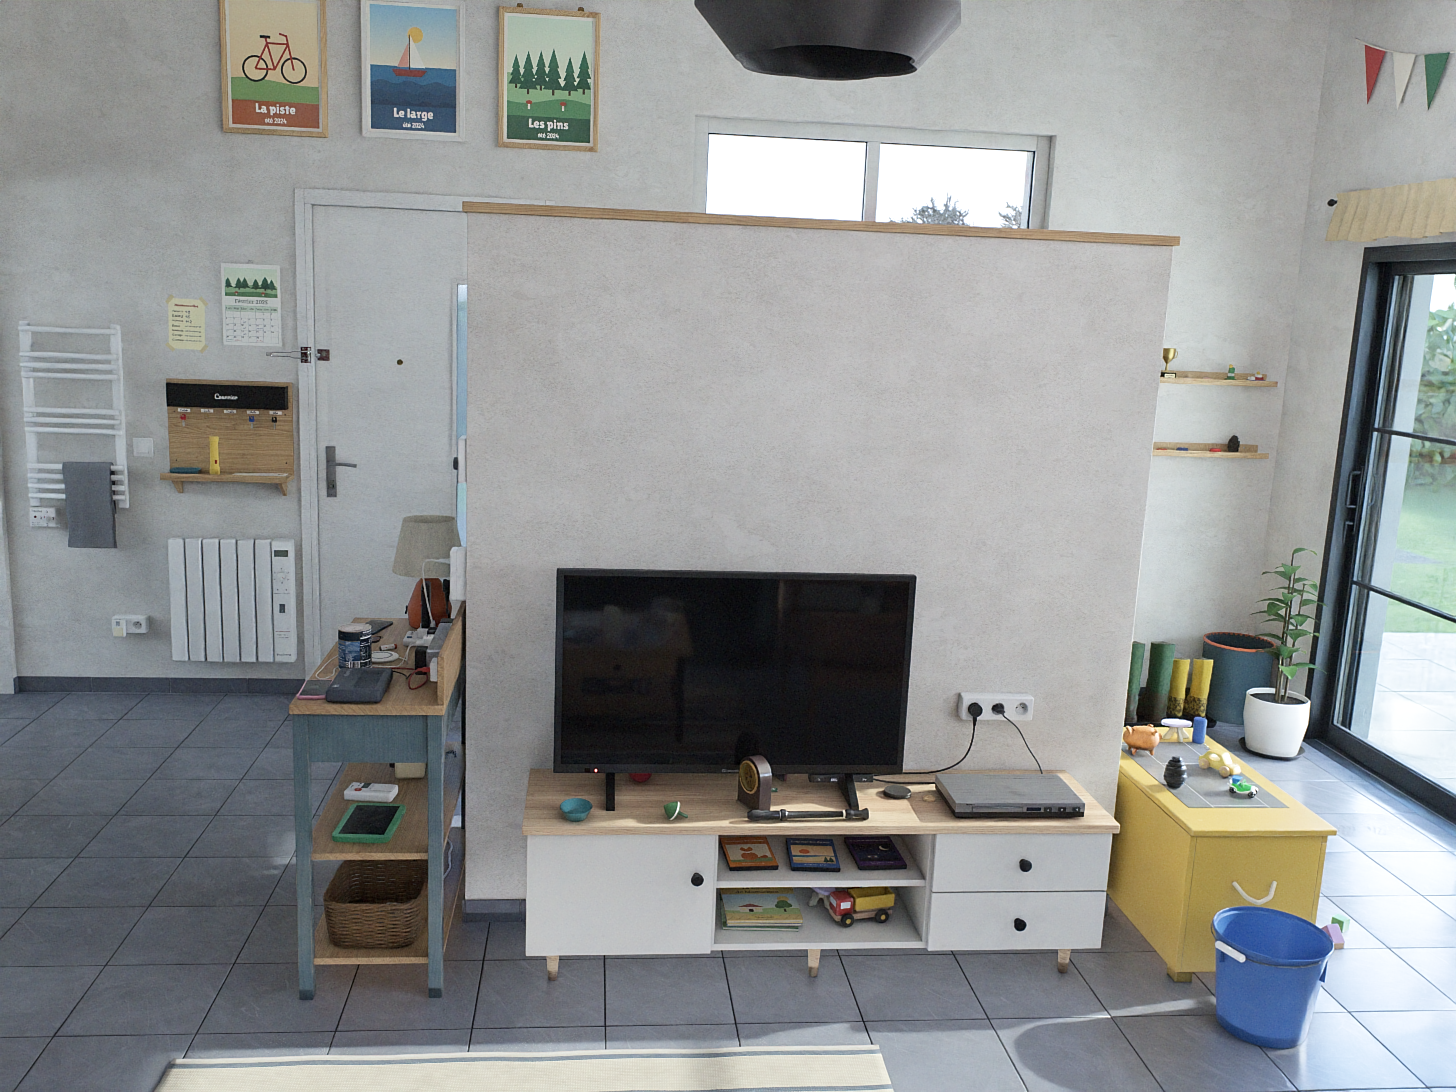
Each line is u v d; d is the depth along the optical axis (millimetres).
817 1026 3246
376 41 5210
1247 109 5629
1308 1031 3317
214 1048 3047
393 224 5392
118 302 5314
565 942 3317
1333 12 5565
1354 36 5406
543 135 5345
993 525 3637
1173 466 5914
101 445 5418
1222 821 3501
